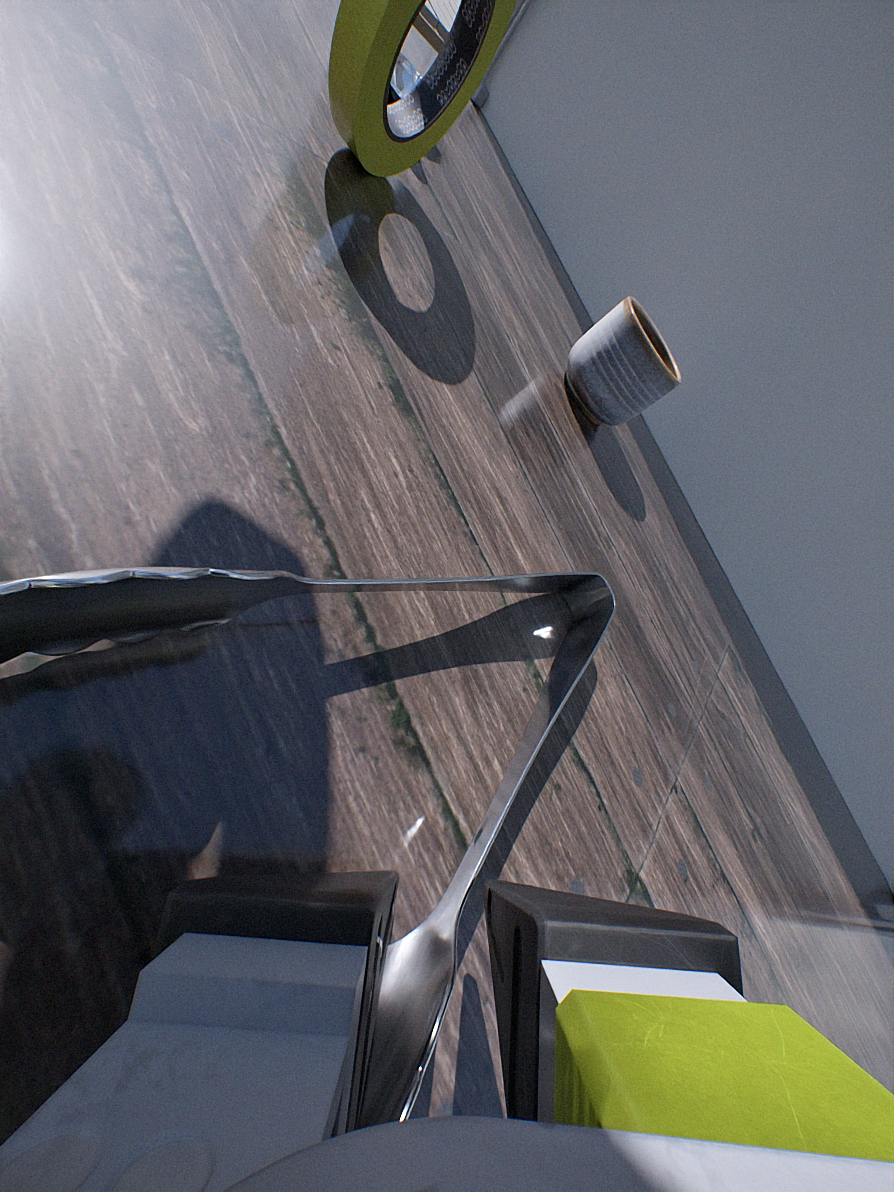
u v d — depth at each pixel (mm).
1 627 71
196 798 90
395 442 180
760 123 392
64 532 92
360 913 52
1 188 110
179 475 114
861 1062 258
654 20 422
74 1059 68
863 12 341
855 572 424
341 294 193
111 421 107
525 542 221
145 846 82
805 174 382
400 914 110
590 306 520
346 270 203
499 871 135
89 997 71
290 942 51
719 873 228
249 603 103
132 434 109
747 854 259
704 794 250
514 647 182
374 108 218
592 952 52
